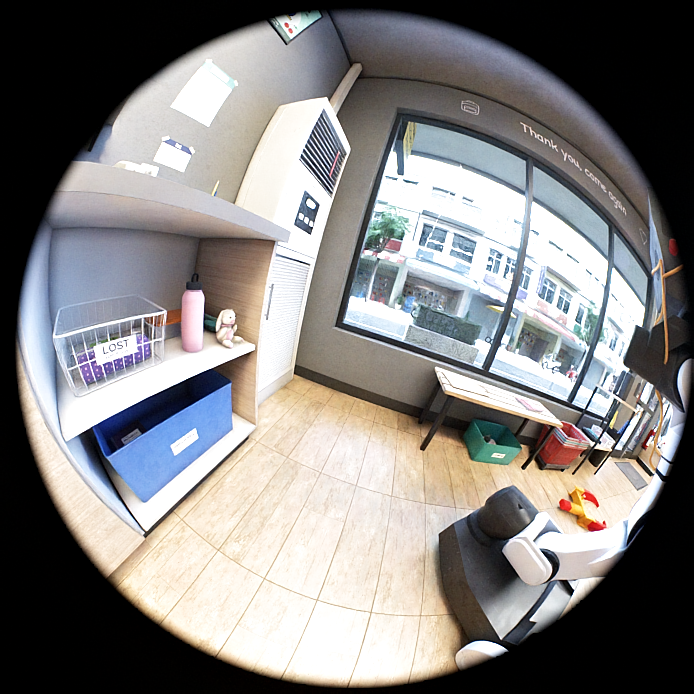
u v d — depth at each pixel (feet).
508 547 0.850
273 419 3.204
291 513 1.730
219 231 1.425
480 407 4.033
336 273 4.065
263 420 3.093
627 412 2.357
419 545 1.555
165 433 1.128
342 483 2.368
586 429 2.841
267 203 2.135
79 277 0.519
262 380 3.349
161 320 1.395
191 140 0.957
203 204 0.754
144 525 0.573
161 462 1.057
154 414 1.741
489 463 3.172
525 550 0.681
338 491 2.223
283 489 2.016
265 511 1.638
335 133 2.265
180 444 1.316
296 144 1.794
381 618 0.649
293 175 2.035
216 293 2.073
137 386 0.814
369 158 3.162
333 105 2.356
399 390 4.404
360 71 1.853
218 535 1.116
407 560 1.354
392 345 4.392
